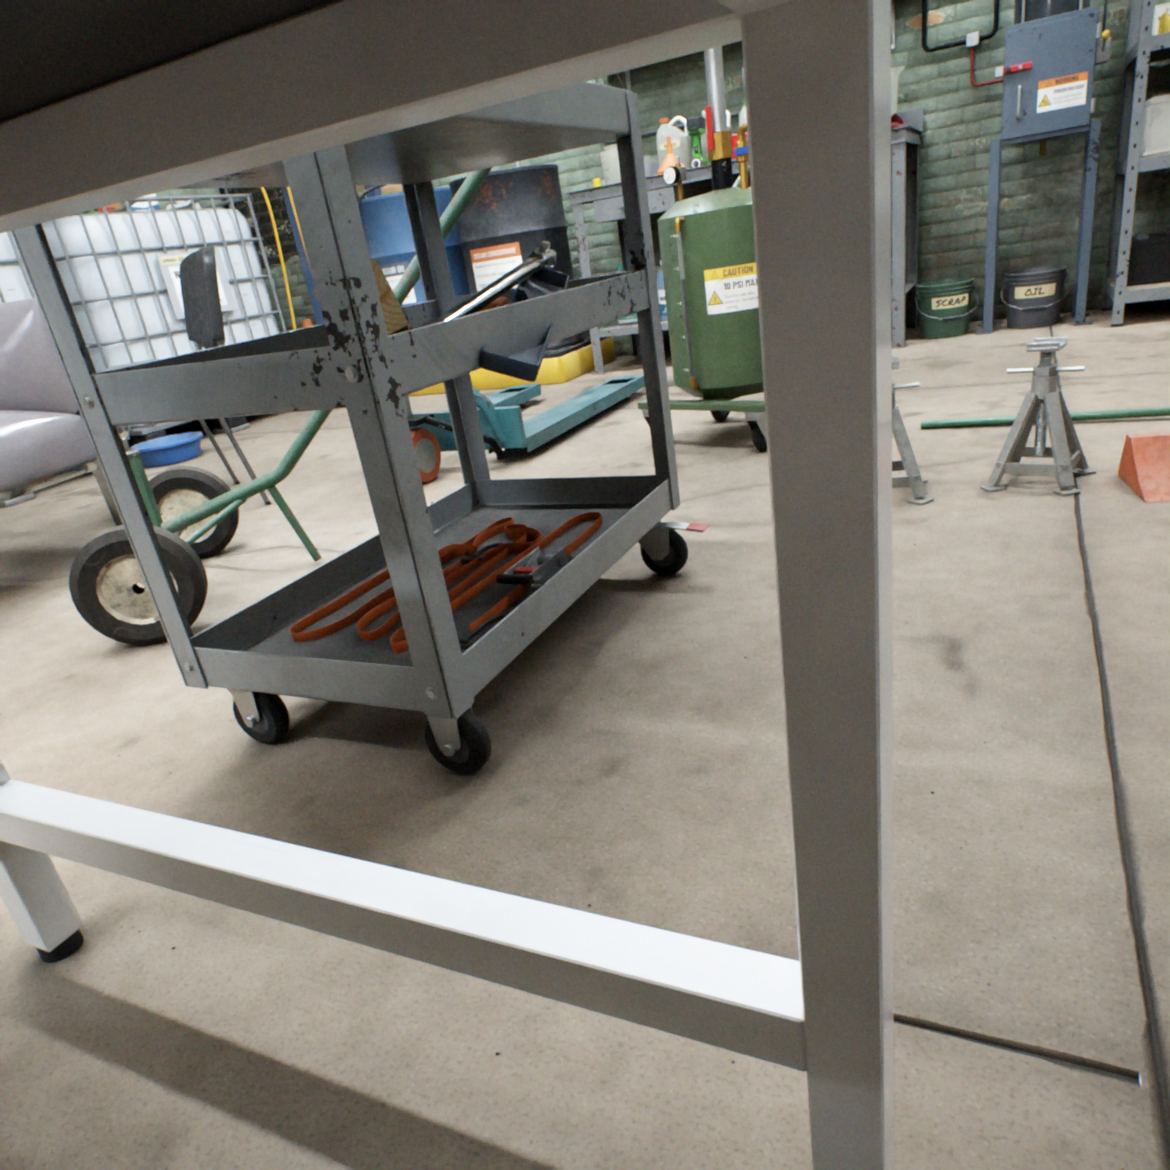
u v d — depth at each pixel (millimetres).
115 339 4011
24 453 2148
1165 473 1735
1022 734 1065
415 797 1139
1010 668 1212
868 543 347
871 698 376
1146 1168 589
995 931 793
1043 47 3342
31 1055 830
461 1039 772
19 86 395
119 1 310
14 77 380
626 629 1527
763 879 901
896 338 3841
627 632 1515
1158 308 3778
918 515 1836
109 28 337
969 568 1545
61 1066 812
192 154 408
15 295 3570
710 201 2361
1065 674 1176
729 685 1287
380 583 1540
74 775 1337
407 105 353
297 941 920
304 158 811
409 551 967
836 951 448
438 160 1363
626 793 1076
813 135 295
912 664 1263
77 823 787
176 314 4218
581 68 330
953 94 3890
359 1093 737
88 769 1349
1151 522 1612
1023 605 1382
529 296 1354
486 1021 786
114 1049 822
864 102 284
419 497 965
